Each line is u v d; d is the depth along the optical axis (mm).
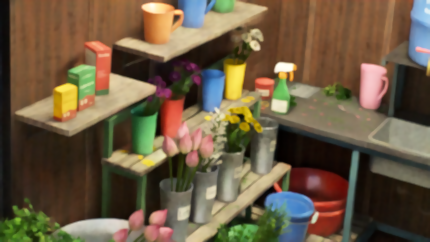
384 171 4240
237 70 4164
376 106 4585
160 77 3860
